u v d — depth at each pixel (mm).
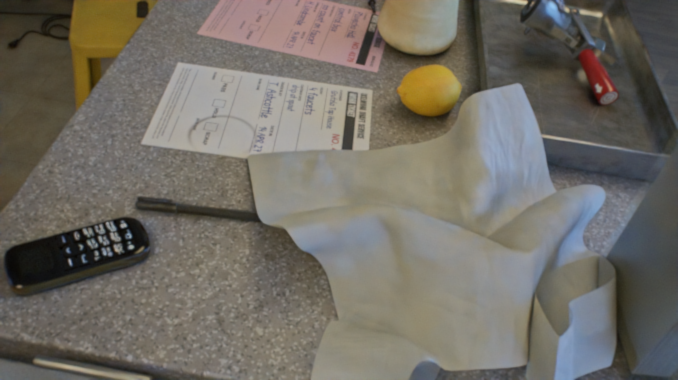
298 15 811
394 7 744
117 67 689
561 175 652
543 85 760
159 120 635
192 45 736
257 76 708
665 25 2160
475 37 828
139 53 712
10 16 2415
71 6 2516
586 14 905
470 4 891
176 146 611
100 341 458
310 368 463
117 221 519
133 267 507
